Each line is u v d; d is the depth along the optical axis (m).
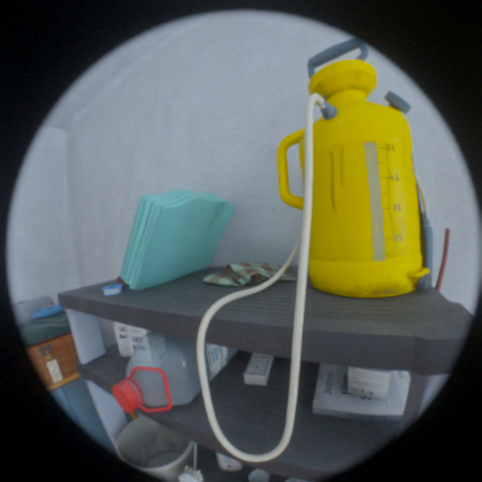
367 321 0.222
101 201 1.104
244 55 0.623
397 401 0.316
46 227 1.198
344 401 0.347
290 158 0.615
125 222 1.012
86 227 1.230
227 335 0.277
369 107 0.254
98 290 0.543
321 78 0.305
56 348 0.912
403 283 0.271
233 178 0.709
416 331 0.183
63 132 1.265
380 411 0.306
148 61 0.832
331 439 0.290
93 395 0.562
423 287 0.266
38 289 1.135
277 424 0.337
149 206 0.420
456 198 0.433
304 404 0.375
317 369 0.474
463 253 0.440
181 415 0.375
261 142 0.648
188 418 0.367
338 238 0.297
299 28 0.526
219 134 0.710
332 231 0.303
